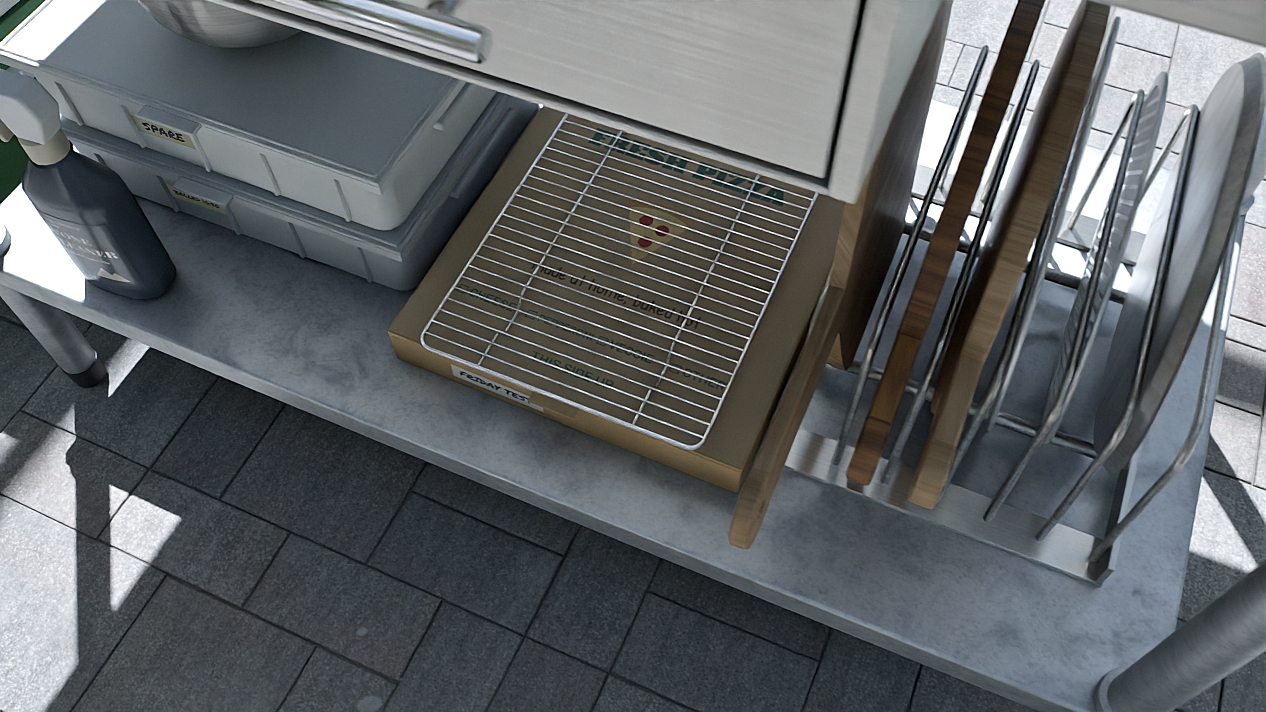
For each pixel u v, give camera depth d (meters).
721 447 0.887
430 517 1.176
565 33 0.437
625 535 0.910
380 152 0.887
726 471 0.888
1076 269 1.038
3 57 0.960
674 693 1.071
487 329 0.951
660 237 1.005
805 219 0.993
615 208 1.025
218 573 1.143
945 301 1.019
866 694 1.069
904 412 0.955
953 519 0.893
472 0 0.444
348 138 0.896
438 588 1.132
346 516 1.178
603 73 0.446
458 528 1.168
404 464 1.211
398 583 1.135
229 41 0.897
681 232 1.008
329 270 1.045
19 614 1.119
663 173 1.048
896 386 0.731
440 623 1.111
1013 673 0.829
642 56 0.429
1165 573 0.872
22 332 1.312
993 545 0.883
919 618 0.854
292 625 1.111
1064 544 0.880
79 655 1.095
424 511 1.180
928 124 1.143
